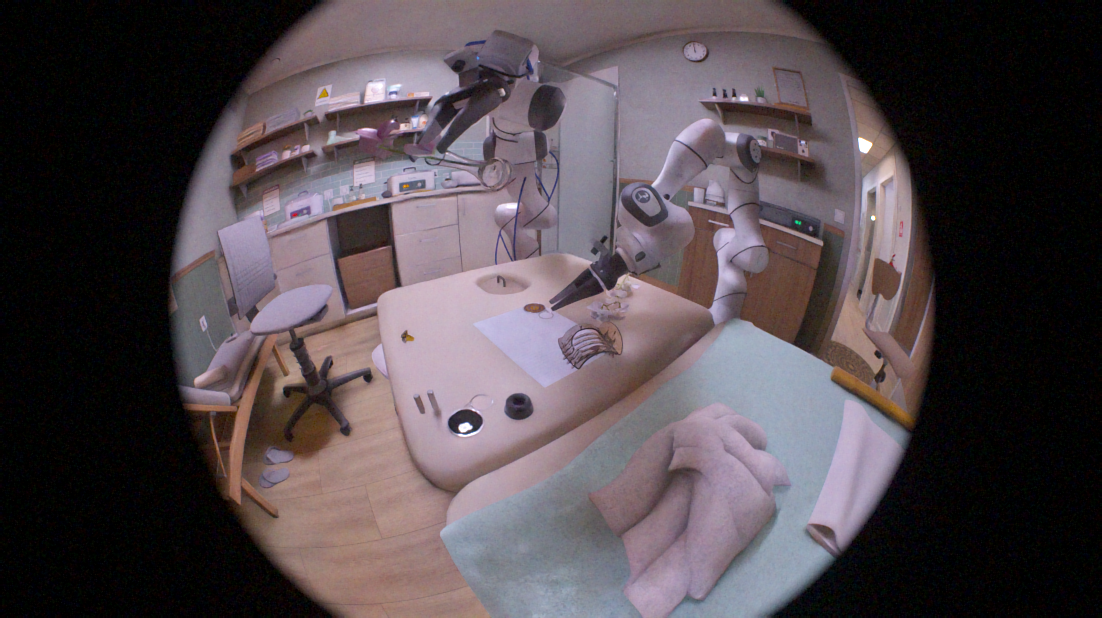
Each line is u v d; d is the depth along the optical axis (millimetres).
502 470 260
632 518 177
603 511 189
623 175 2252
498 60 253
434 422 311
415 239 1794
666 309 621
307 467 597
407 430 296
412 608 254
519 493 225
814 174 908
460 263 2091
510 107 385
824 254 1020
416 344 472
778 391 327
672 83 1477
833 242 936
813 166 854
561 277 803
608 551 163
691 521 147
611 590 121
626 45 1574
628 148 2100
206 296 514
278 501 357
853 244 789
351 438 826
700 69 1219
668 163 580
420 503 649
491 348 474
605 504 195
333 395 1027
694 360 436
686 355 457
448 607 301
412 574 382
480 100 234
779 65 675
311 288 863
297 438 703
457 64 216
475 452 279
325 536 362
